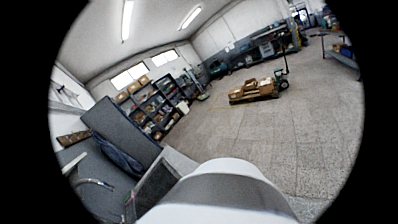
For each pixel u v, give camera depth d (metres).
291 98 1.286
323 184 0.314
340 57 0.707
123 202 0.295
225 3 2.616
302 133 0.794
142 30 1.859
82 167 0.259
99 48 1.187
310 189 0.369
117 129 0.938
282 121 1.115
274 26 2.548
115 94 2.282
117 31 1.243
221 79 5.026
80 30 0.508
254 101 1.868
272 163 0.801
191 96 4.530
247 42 3.677
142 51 2.913
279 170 0.695
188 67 4.808
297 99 1.181
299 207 0.089
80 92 0.988
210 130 1.977
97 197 0.201
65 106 0.352
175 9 1.838
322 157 0.467
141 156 1.116
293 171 0.593
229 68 5.214
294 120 0.989
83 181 0.119
